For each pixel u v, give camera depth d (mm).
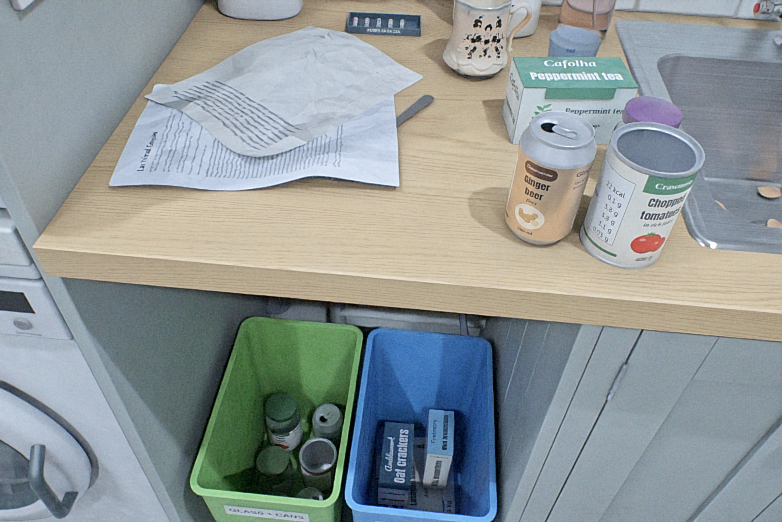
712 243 609
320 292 592
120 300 771
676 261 595
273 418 1302
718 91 917
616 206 549
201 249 587
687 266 591
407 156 699
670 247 608
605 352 669
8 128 537
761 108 928
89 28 650
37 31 565
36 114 574
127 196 637
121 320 778
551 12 973
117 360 777
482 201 648
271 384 1388
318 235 605
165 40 835
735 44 910
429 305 591
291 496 1342
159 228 605
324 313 1584
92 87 665
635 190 528
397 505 1323
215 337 1162
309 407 1436
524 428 892
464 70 804
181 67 821
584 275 578
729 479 837
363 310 1482
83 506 1080
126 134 712
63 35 605
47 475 893
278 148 695
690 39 917
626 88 677
